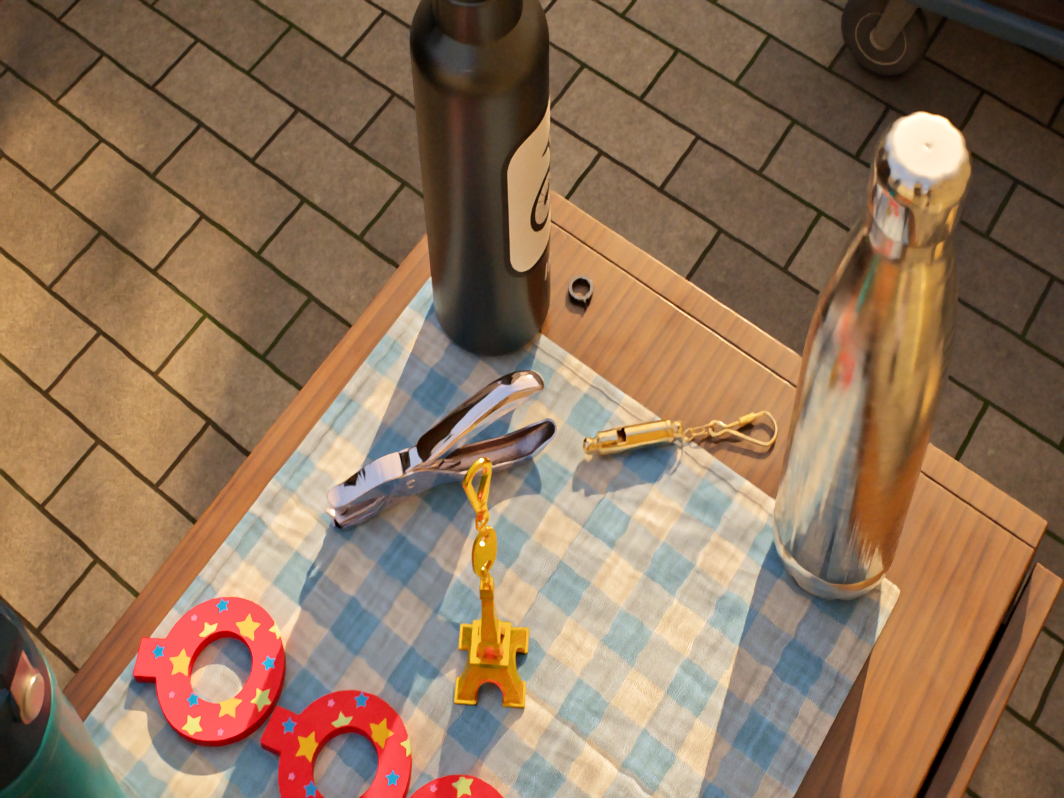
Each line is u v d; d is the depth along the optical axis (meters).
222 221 2.020
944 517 0.832
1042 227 1.991
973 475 0.845
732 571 0.817
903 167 0.600
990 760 1.636
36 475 1.832
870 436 0.688
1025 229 1.990
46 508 1.810
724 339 0.894
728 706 0.779
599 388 0.876
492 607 0.740
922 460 0.726
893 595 0.808
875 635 0.797
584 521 0.834
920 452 0.712
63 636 1.727
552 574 0.818
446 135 0.758
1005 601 0.806
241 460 1.838
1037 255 1.969
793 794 0.756
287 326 1.934
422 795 0.751
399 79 2.141
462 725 0.777
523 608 0.808
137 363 1.910
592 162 2.059
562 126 2.092
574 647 0.797
